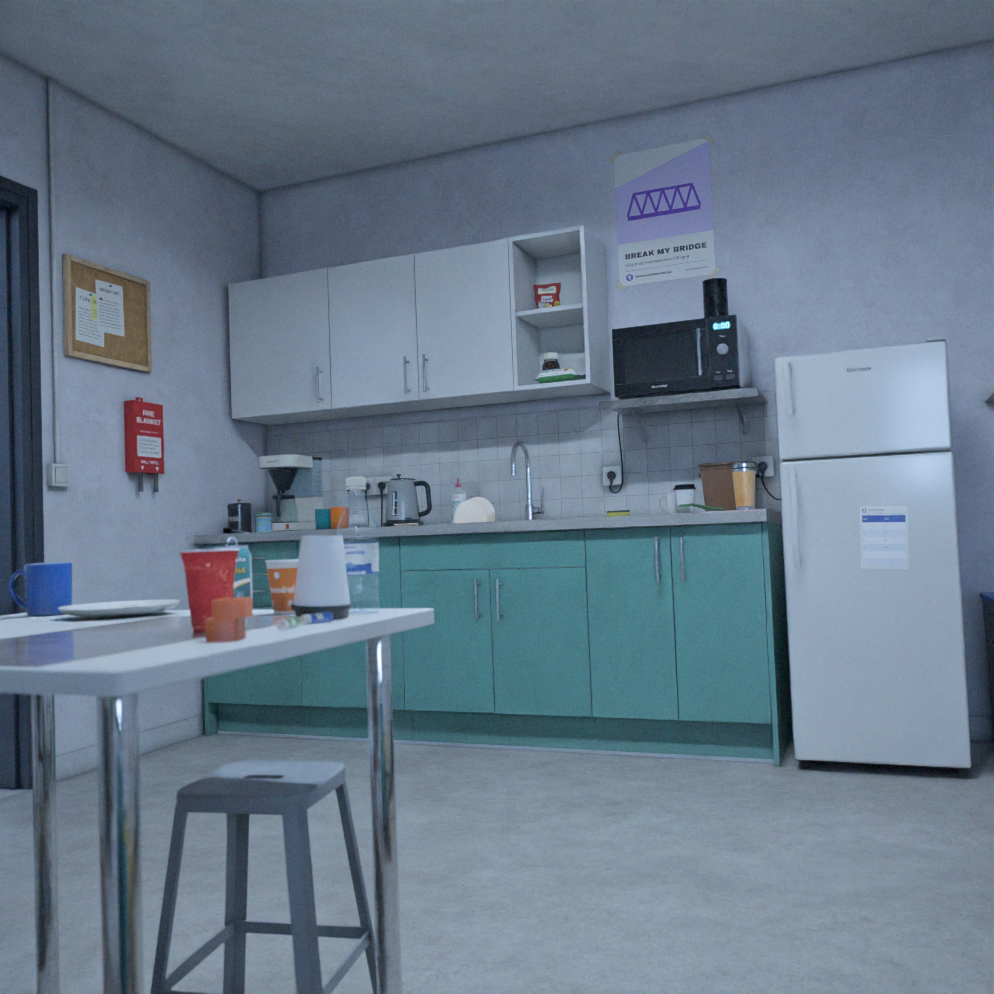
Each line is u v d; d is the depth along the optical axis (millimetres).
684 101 4053
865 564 3176
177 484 4217
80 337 3712
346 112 4035
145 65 3579
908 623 3123
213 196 4559
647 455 4095
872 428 3179
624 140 4179
